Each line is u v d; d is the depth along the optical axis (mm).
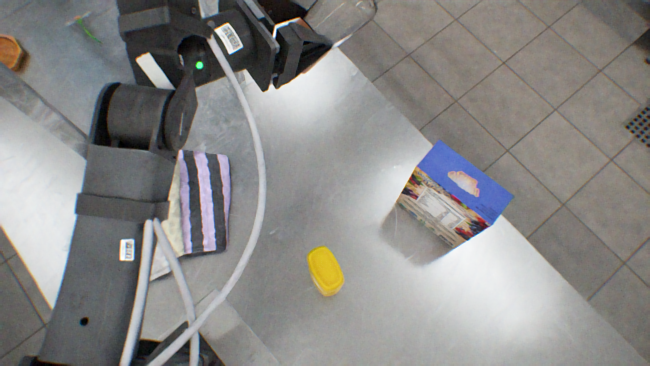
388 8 2133
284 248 856
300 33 467
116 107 375
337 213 879
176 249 807
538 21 2117
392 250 856
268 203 884
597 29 2105
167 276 837
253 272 841
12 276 1714
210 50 445
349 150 923
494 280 840
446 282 838
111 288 358
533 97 1985
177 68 413
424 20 2113
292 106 954
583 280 1729
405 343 803
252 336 792
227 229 855
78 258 363
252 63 486
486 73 2023
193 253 851
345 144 927
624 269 1744
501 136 1923
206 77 457
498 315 820
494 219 672
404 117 948
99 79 971
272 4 520
